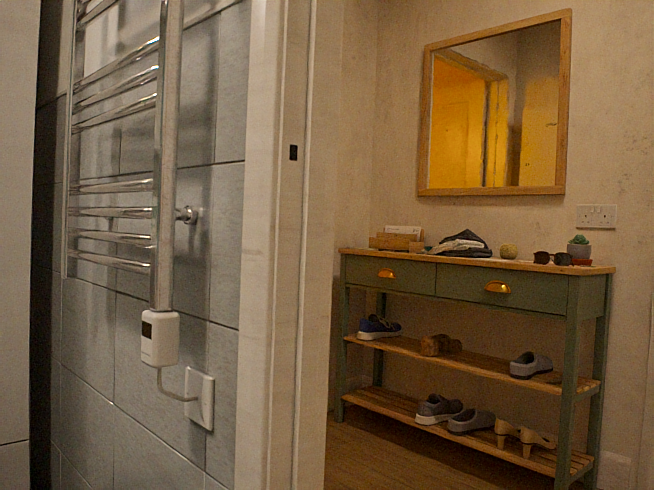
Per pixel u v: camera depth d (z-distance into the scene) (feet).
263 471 2.391
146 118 3.412
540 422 6.829
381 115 8.930
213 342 2.763
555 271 5.618
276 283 2.365
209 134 2.815
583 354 6.438
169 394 2.711
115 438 3.774
